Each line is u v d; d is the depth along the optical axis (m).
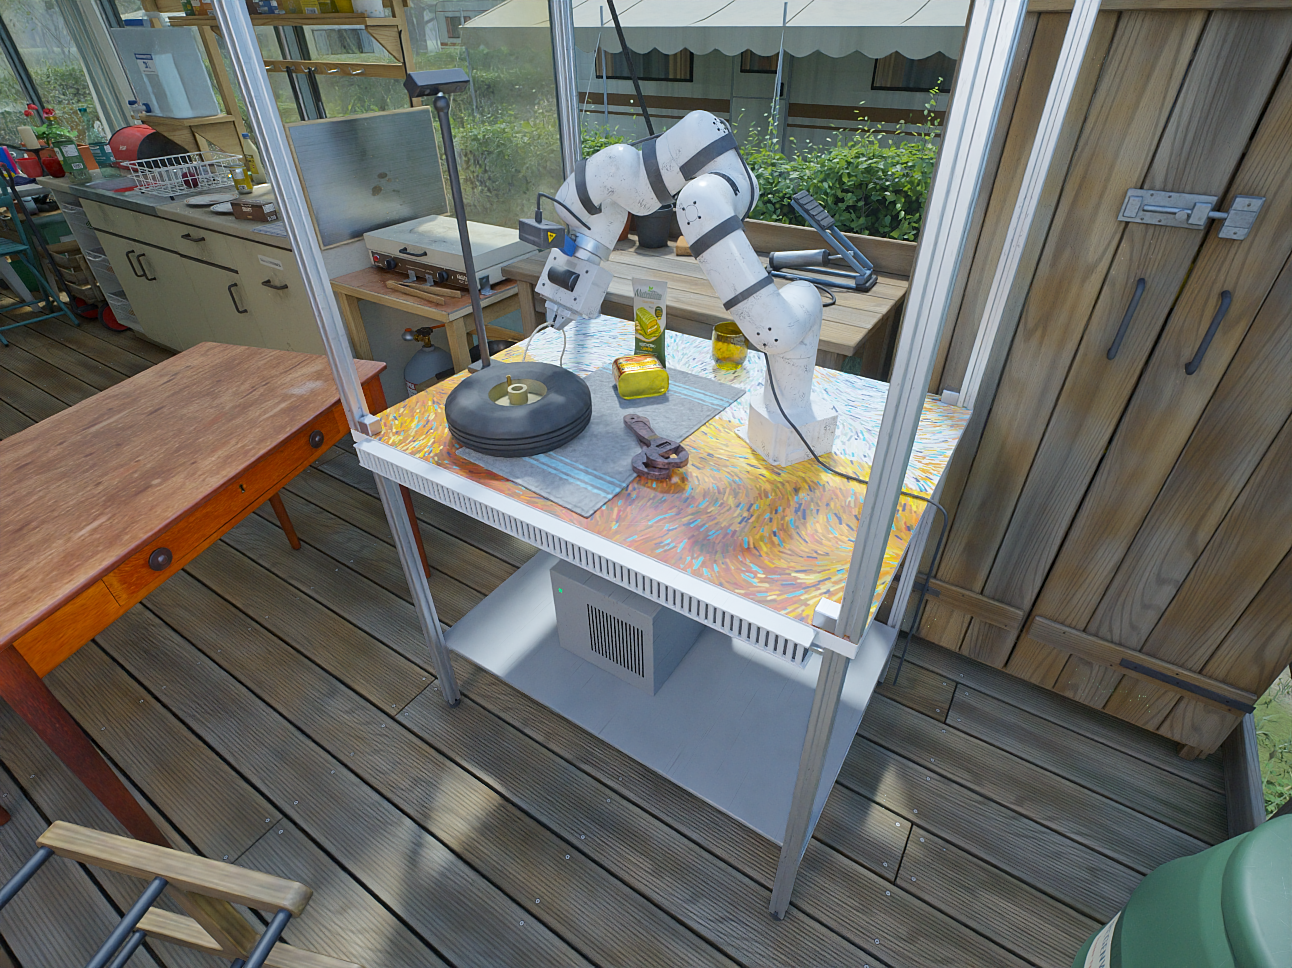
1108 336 1.202
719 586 0.866
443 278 2.176
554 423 1.084
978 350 1.188
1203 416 1.184
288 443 1.443
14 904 1.321
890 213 4.024
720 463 1.106
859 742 1.603
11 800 1.498
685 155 0.952
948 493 1.532
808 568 0.894
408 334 2.543
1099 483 1.338
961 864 1.371
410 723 1.655
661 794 1.499
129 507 1.189
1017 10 0.425
